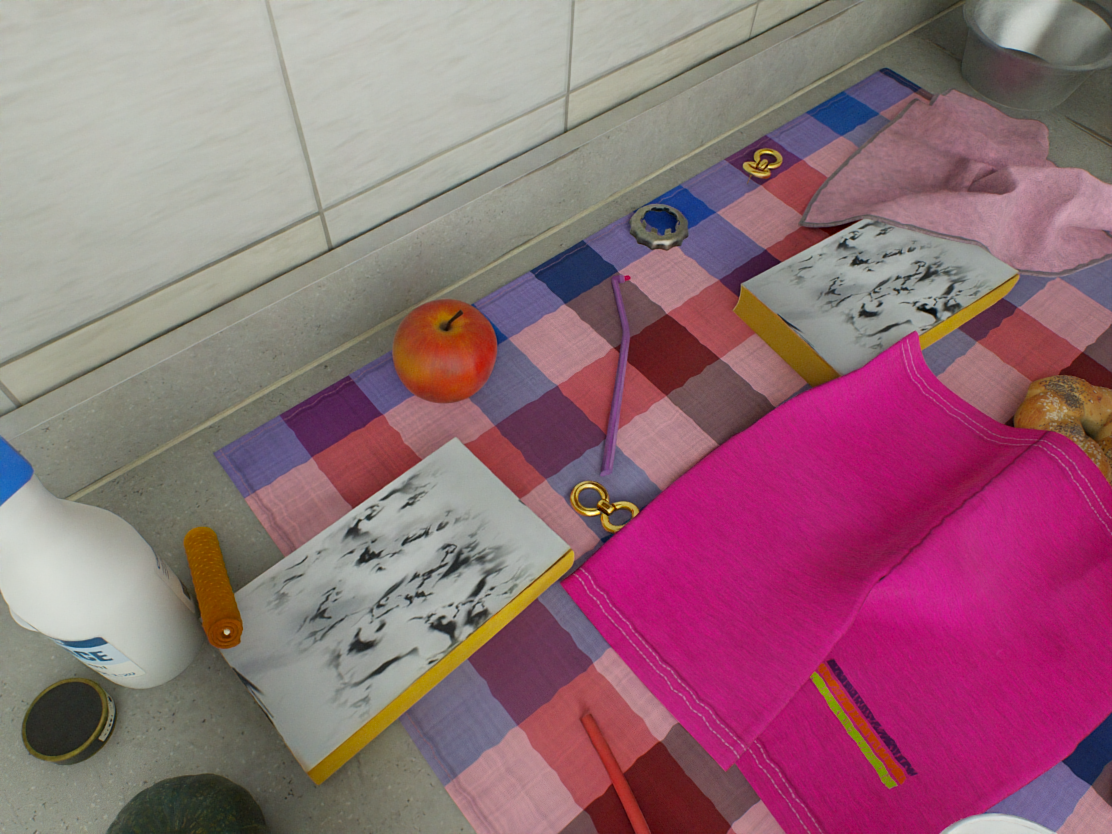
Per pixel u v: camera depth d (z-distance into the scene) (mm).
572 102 590
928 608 469
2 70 342
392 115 491
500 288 608
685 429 543
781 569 486
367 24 439
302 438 530
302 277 513
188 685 442
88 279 432
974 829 323
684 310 602
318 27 422
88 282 434
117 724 430
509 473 520
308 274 515
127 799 411
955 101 749
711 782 423
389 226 541
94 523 361
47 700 422
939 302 575
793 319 561
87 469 495
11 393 448
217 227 463
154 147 407
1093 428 538
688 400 557
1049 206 636
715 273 623
